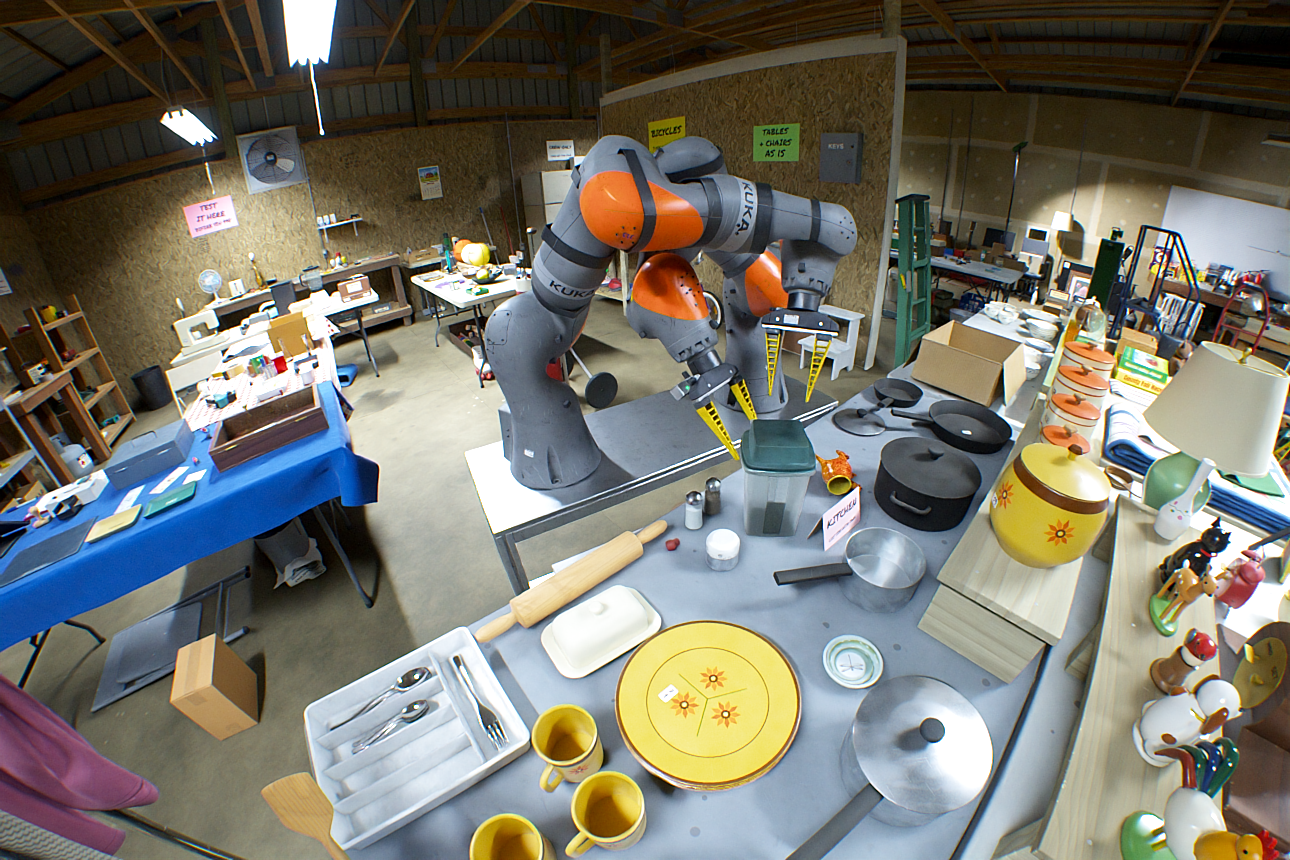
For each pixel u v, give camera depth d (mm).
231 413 1513
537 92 5536
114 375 3260
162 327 3517
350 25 3650
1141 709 344
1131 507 664
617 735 554
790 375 3324
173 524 922
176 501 982
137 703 1011
